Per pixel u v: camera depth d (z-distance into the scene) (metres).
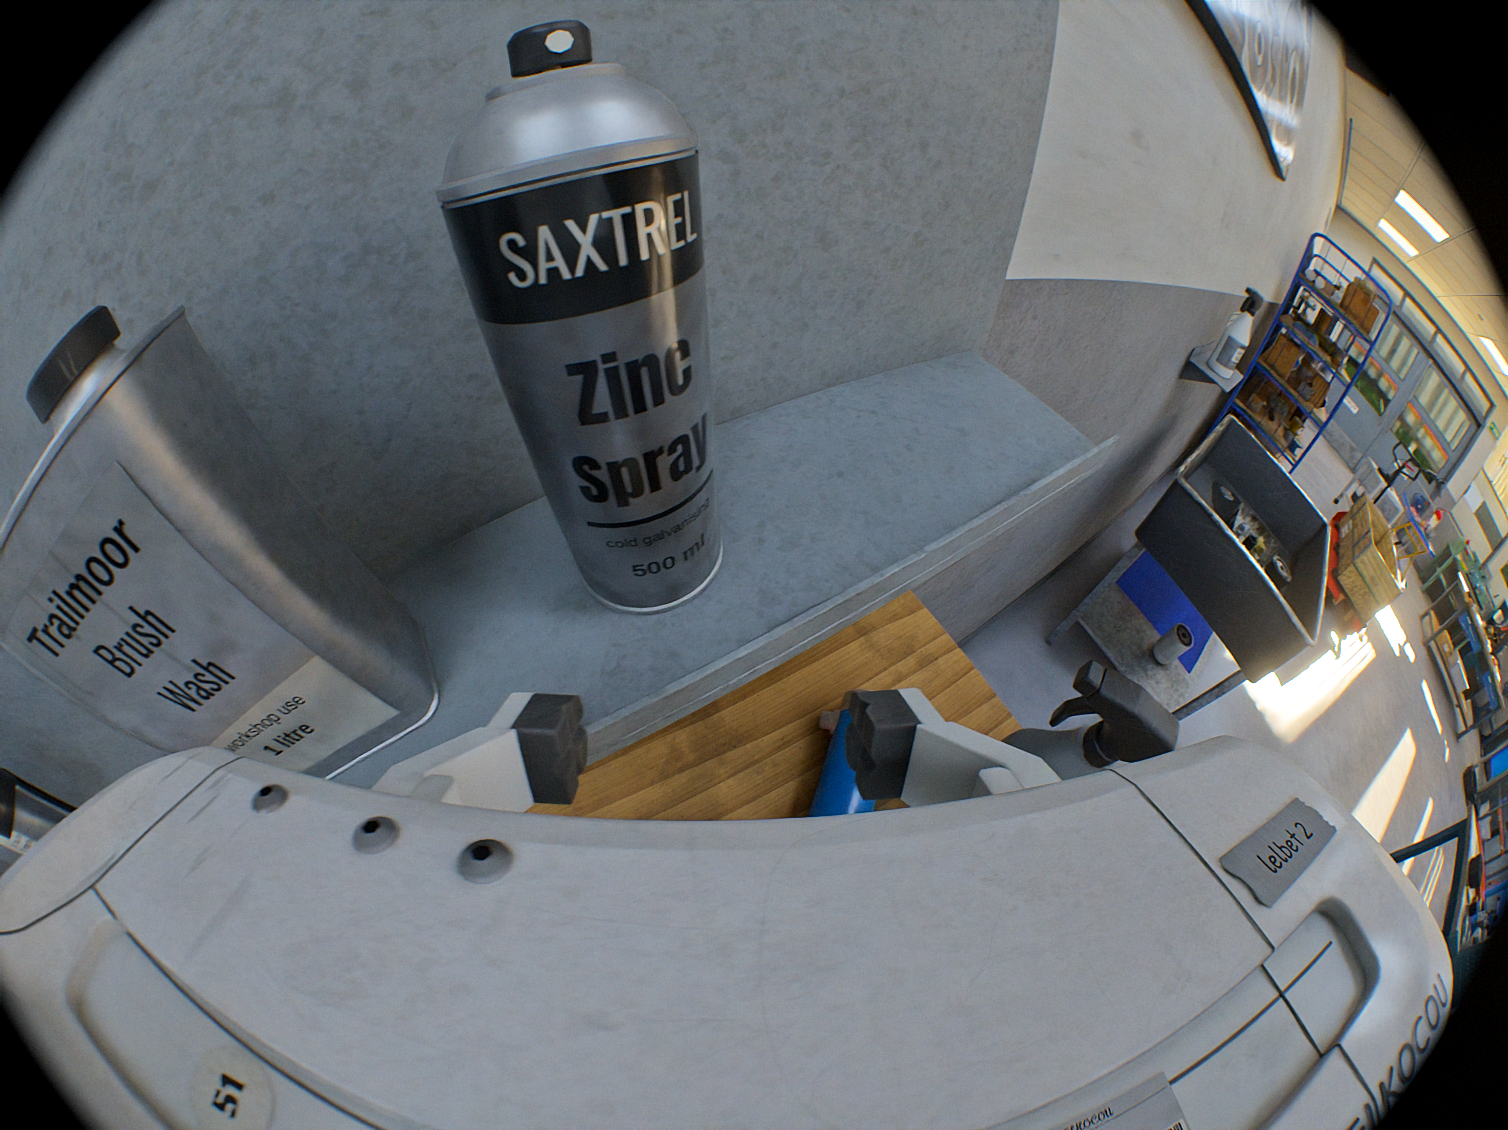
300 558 0.108
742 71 0.112
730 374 0.244
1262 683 1.332
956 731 0.079
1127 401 0.677
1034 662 1.489
